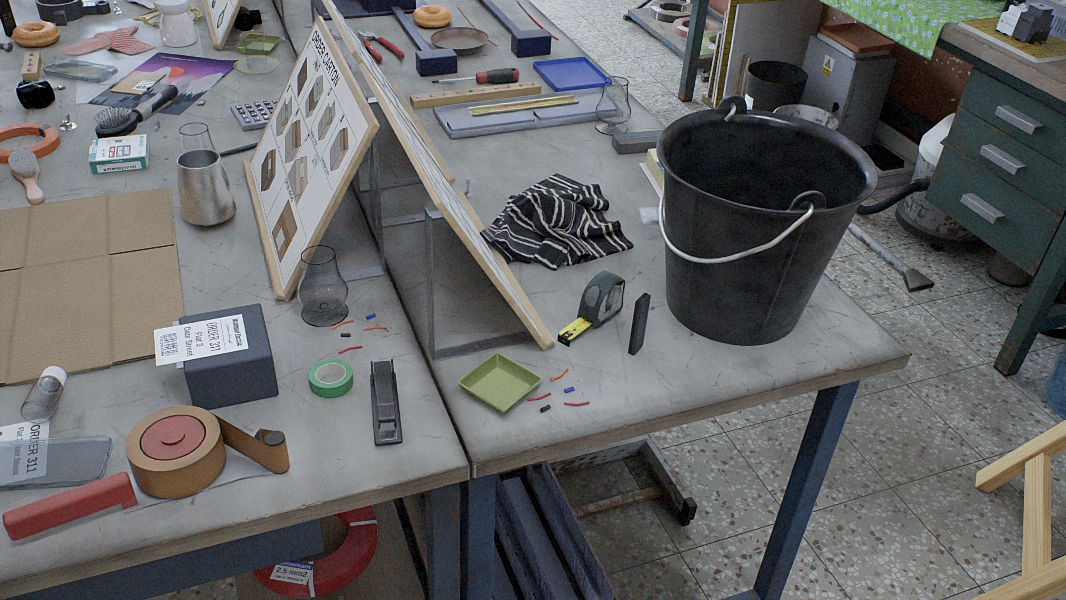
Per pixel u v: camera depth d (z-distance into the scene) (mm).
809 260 1217
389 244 1503
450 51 2083
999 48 2334
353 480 1086
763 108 3525
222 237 1497
